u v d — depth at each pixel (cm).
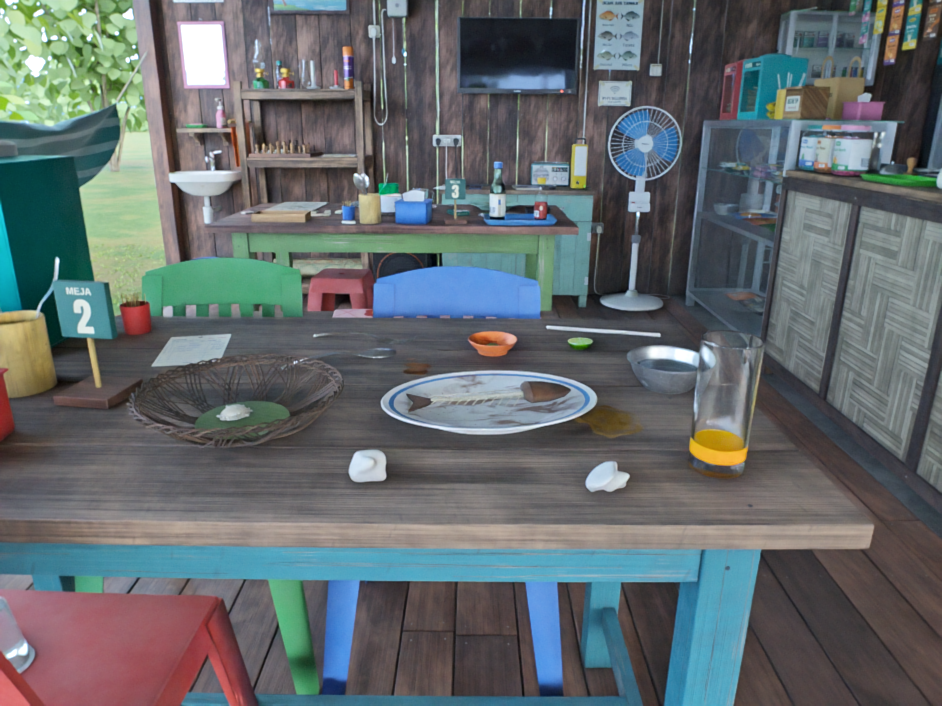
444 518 63.8
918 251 200.7
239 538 63.3
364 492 68.1
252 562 70.8
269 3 400.2
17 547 70.3
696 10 401.4
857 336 233.3
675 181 433.2
